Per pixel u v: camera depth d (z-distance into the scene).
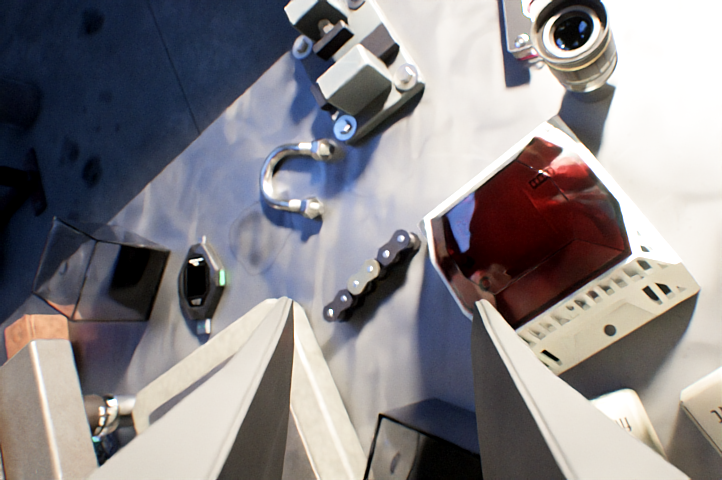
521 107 0.379
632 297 0.290
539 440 0.078
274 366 0.099
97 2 2.346
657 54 0.339
